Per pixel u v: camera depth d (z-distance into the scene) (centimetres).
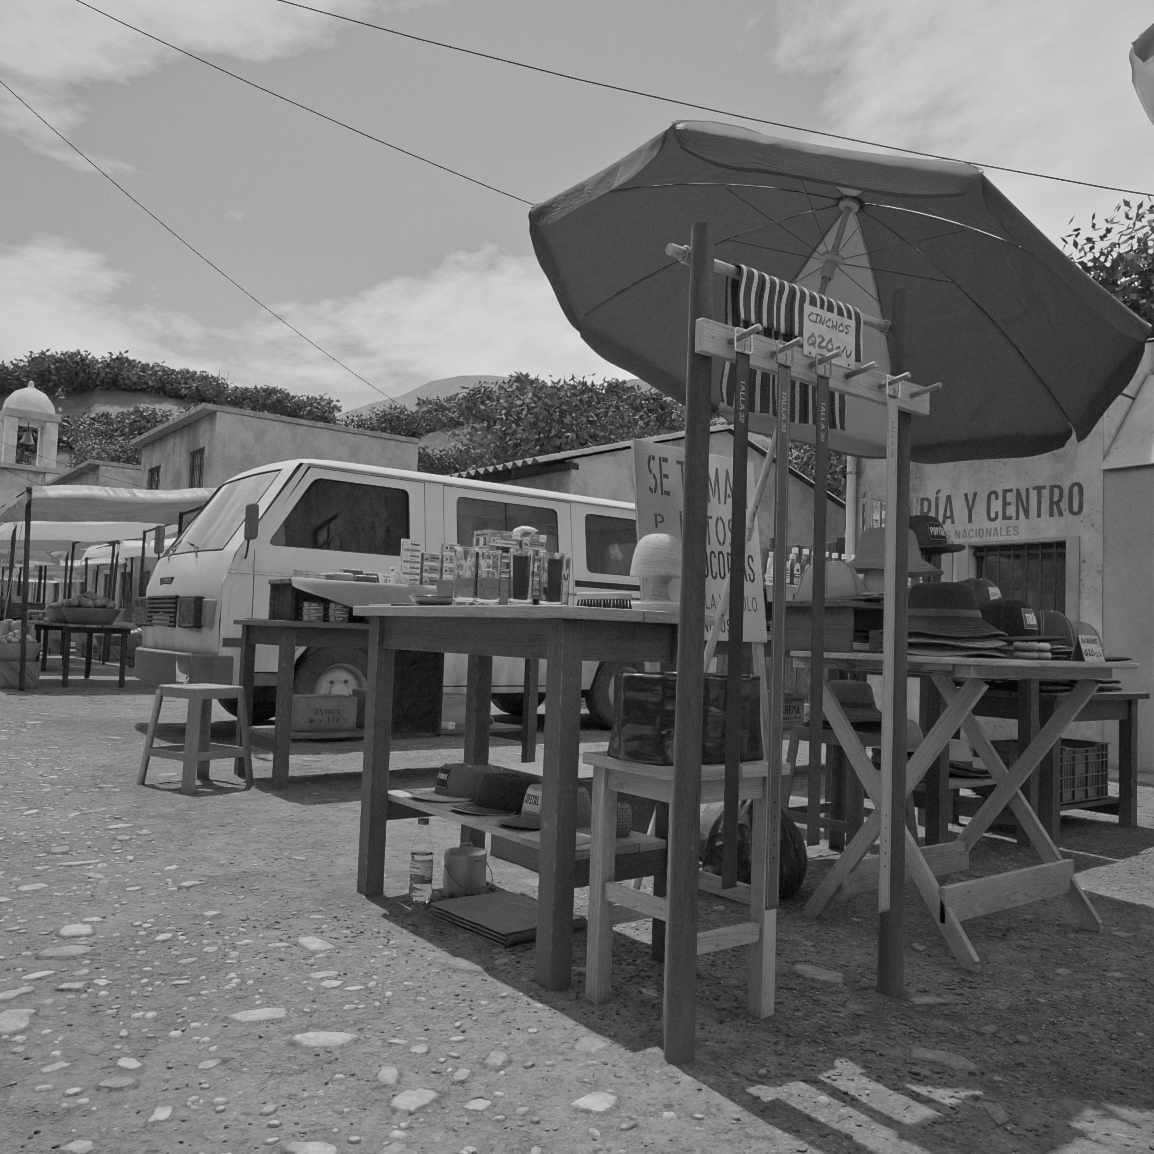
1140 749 633.0
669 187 308.8
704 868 292.1
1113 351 275.2
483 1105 155.4
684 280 356.1
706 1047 181.5
